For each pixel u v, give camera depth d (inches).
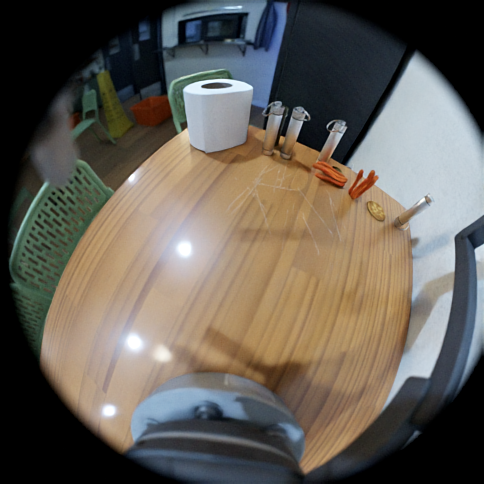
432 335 5.05
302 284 7.54
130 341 5.28
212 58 52.36
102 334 5.00
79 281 5.65
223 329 6.29
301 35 14.64
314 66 20.40
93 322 5.09
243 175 9.75
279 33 33.75
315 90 25.38
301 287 7.47
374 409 4.83
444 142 6.64
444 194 7.10
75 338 4.35
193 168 9.53
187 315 6.29
